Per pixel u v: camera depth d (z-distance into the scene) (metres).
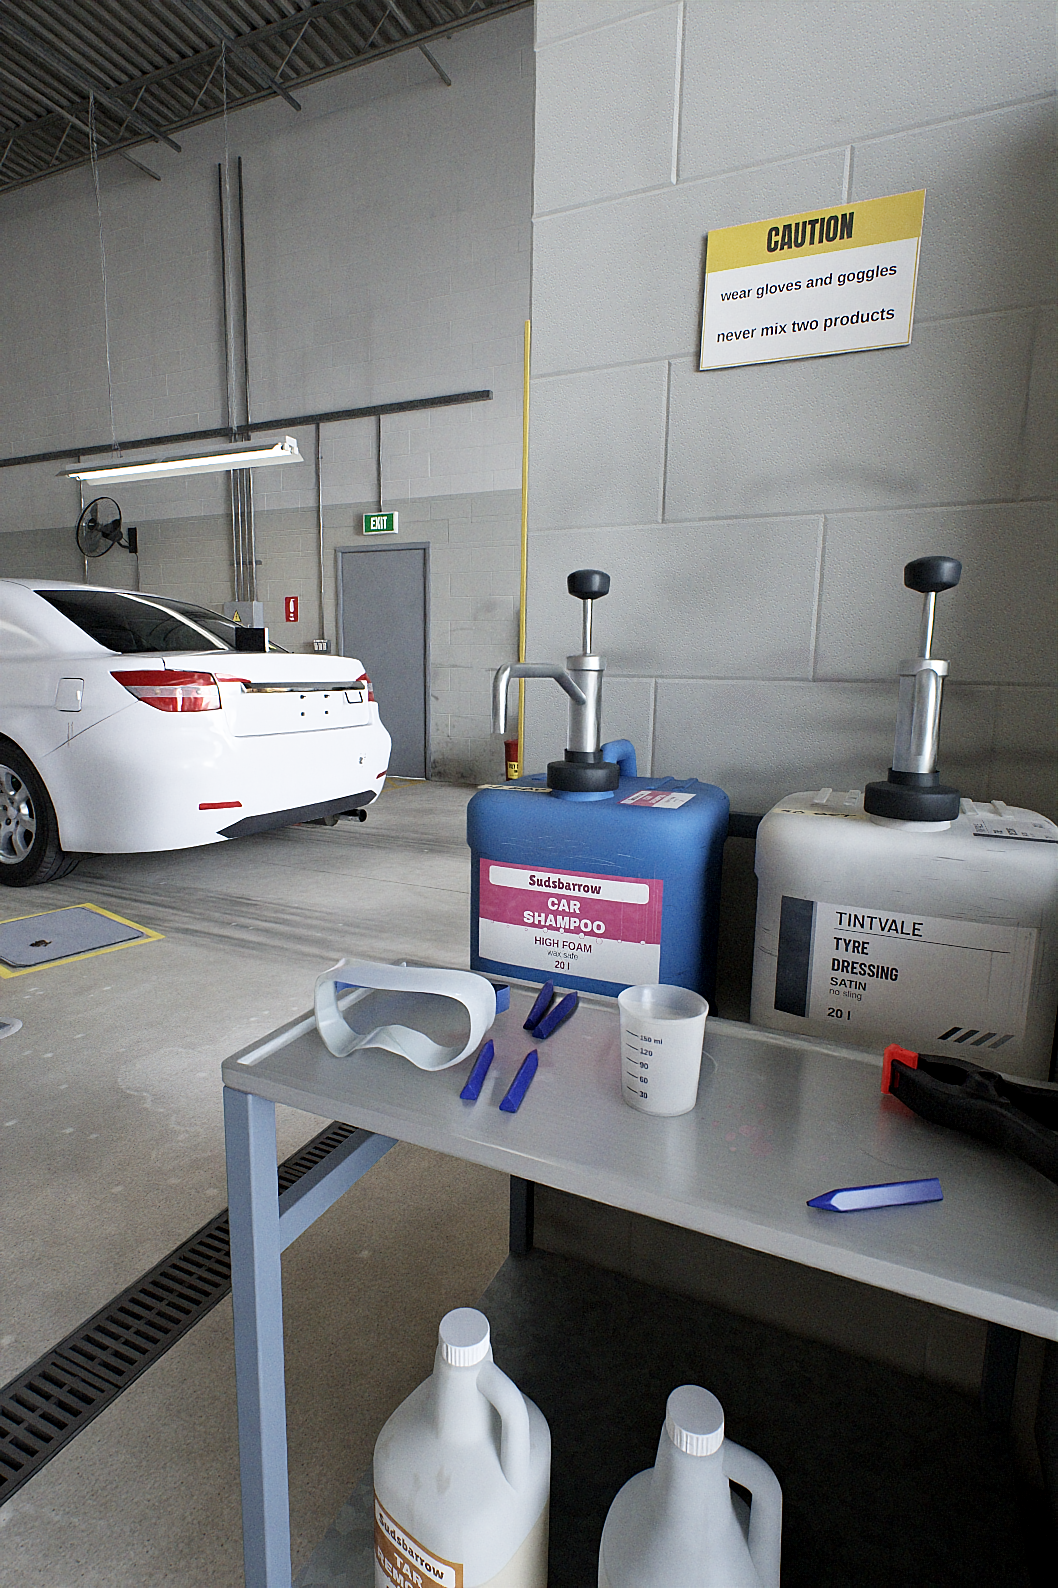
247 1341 0.671
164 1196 1.539
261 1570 0.703
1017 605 0.897
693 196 0.980
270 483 7.540
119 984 2.545
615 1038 0.710
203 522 7.944
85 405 8.404
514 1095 0.596
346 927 3.135
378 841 4.677
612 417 1.058
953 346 0.889
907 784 0.699
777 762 1.028
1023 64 0.831
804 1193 0.503
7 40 6.440
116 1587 0.888
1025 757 0.913
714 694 1.050
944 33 0.856
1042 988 0.662
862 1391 0.995
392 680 7.264
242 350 7.471
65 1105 1.848
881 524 0.943
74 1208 1.501
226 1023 2.282
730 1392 0.990
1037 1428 0.967
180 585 8.184
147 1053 2.100
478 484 6.653
